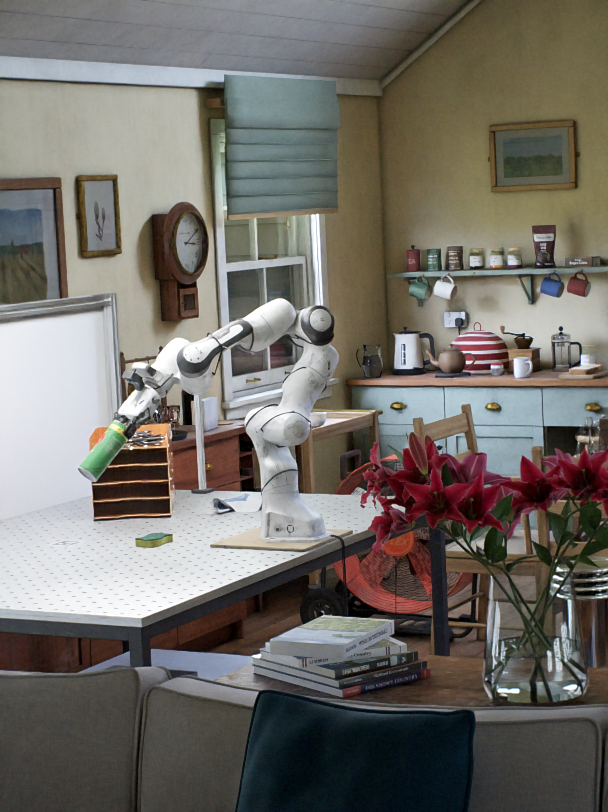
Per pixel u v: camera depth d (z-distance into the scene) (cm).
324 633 427.0
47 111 784.6
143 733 385.2
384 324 1052.6
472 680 424.4
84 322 699.7
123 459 659.8
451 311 1038.2
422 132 1034.5
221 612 813.9
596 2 982.1
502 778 346.7
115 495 655.0
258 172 914.5
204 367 573.6
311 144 958.7
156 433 673.8
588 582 481.4
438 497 379.6
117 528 629.6
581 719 343.4
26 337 669.0
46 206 782.3
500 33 1007.8
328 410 954.7
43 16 744.7
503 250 1020.5
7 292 760.4
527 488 383.3
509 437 971.9
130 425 572.7
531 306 1016.7
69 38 774.7
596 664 486.5
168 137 863.2
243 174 902.3
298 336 594.3
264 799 349.6
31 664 700.3
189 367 572.9
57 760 390.7
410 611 819.3
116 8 775.7
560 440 979.9
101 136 817.9
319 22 915.7
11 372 661.6
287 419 578.3
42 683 395.2
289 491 586.7
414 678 426.1
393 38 994.2
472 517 384.3
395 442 1001.9
